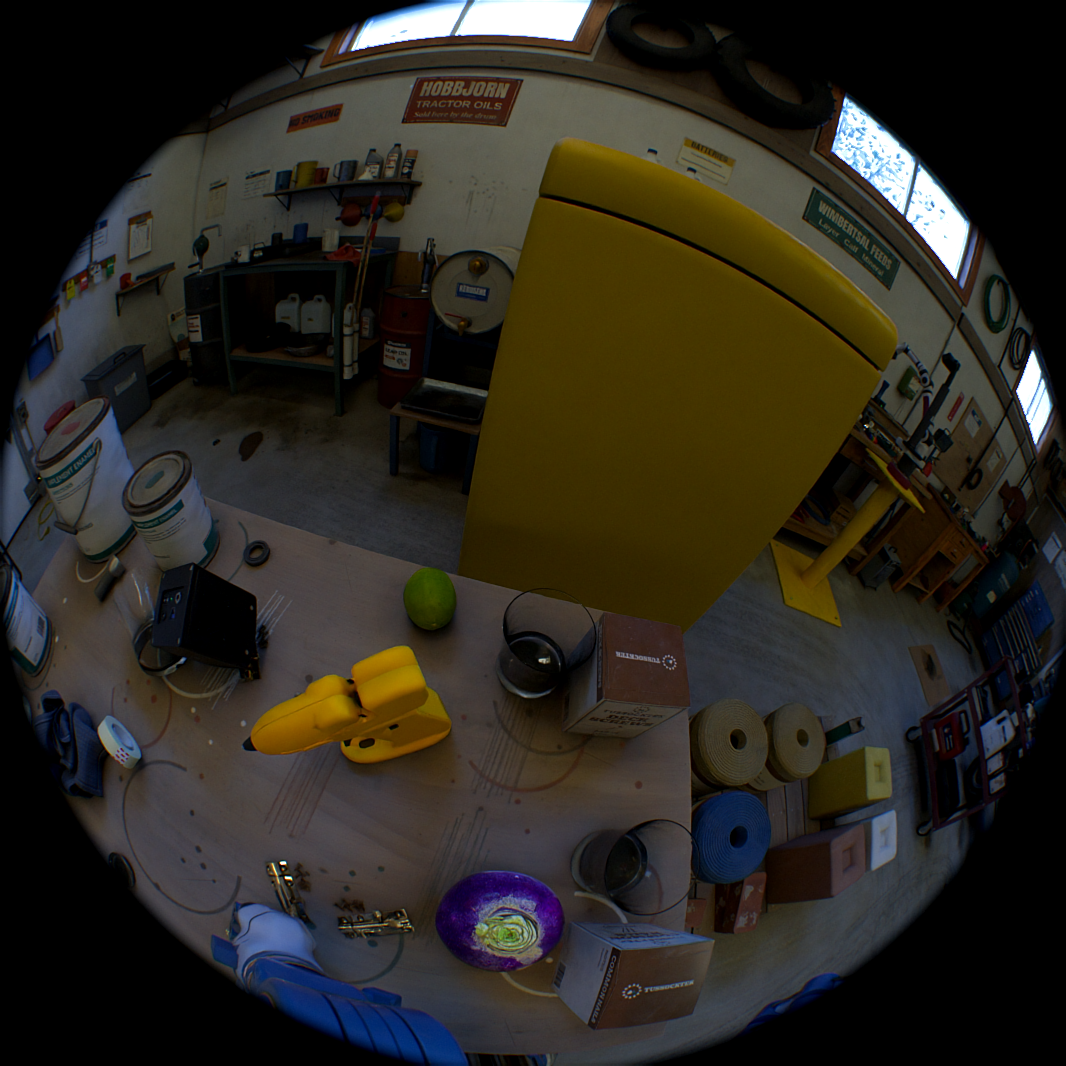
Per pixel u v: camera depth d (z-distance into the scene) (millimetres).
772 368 582
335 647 343
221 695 261
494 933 148
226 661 242
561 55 676
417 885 208
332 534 1307
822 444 677
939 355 1289
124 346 1190
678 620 1178
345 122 952
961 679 1682
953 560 1801
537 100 943
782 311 499
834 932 446
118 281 815
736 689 1270
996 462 1504
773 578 1805
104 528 255
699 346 580
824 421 637
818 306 470
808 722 814
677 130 970
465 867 232
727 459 742
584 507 867
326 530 1311
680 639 325
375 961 136
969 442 1563
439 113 999
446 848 241
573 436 739
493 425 731
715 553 947
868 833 527
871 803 633
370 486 1527
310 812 224
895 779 995
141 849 95
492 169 1287
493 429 738
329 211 1418
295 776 242
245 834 181
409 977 132
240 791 208
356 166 1167
